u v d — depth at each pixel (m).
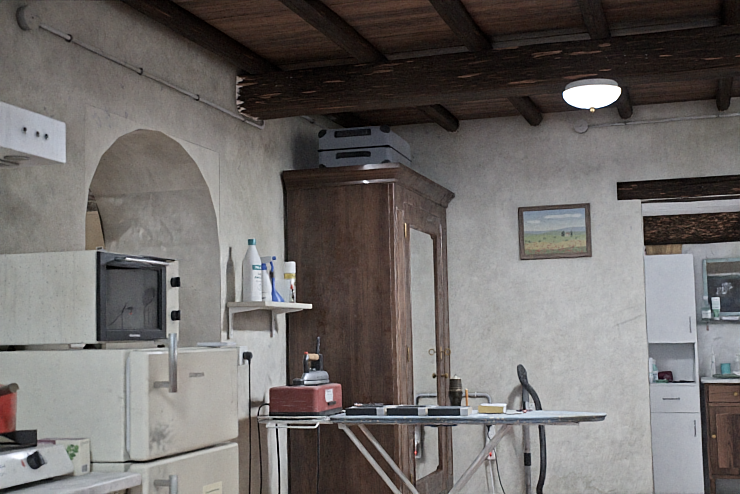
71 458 2.522
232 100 4.637
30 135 2.452
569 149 5.903
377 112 5.842
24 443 2.442
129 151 4.238
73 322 2.729
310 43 4.452
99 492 2.369
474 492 5.922
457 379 4.424
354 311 4.995
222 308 4.435
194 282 4.467
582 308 5.816
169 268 3.082
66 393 2.656
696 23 4.280
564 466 5.781
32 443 2.439
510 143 6.007
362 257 5.003
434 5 3.741
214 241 4.448
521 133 5.992
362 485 4.919
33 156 2.476
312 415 4.381
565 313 5.841
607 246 5.799
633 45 4.159
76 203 3.422
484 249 6.009
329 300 5.037
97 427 2.622
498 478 5.887
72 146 3.415
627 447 5.687
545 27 4.299
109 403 2.617
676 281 7.377
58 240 3.315
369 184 5.021
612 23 4.263
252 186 4.803
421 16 4.107
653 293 7.418
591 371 5.775
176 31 3.988
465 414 4.200
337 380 4.995
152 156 4.257
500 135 6.029
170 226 4.503
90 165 3.518
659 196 5.728
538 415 4.167
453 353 6.018
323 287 5.051
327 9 3.954
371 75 4.489
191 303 4.463
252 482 4.654
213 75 4.462
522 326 5.908
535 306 5.895
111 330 2.760
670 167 5.728
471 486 5.929
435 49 4.587
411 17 4.117
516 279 5.940
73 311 2.731
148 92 3.917
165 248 4.522
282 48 4.528
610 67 4.181
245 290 4.469
